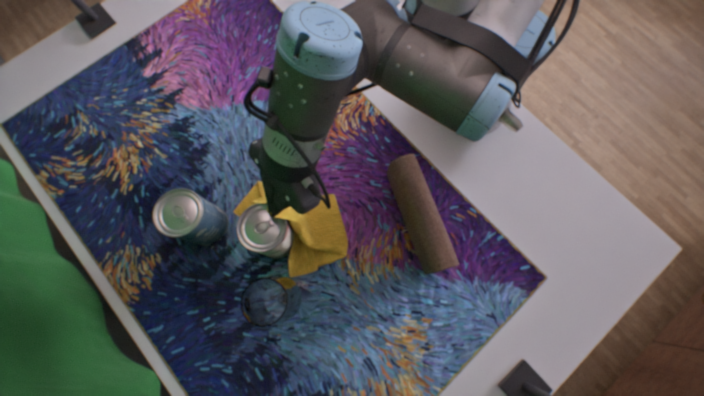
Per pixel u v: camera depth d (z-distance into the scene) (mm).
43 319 463
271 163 347
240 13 722
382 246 602
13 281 457
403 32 299
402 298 581
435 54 293
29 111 665
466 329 569
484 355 560
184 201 511
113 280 587
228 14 722
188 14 721
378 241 604
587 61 1580
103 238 604
